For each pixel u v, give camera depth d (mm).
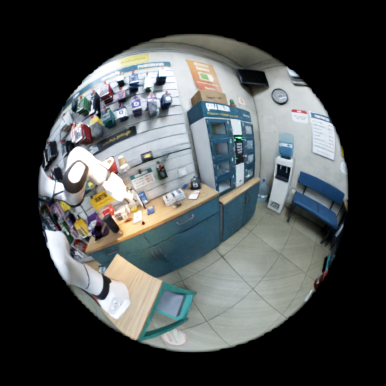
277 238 915
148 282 260
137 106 405
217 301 529
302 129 517
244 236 1175
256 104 995
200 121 614
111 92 252
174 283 792
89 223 506
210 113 563
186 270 939
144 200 777
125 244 497
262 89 670
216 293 618
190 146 845
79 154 130
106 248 423
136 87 348
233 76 642
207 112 550
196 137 767
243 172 956
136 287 228
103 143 460
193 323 318
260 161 1595
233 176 892
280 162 972
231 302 476
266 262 723
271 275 552
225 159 768
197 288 712
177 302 455
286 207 1290
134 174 696
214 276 808
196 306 513
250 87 819
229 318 307
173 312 358
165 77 365
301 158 757
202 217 742
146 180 767
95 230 412
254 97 922
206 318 363
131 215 681
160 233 607
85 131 262
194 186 811
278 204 1218
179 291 372
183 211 625
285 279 399
